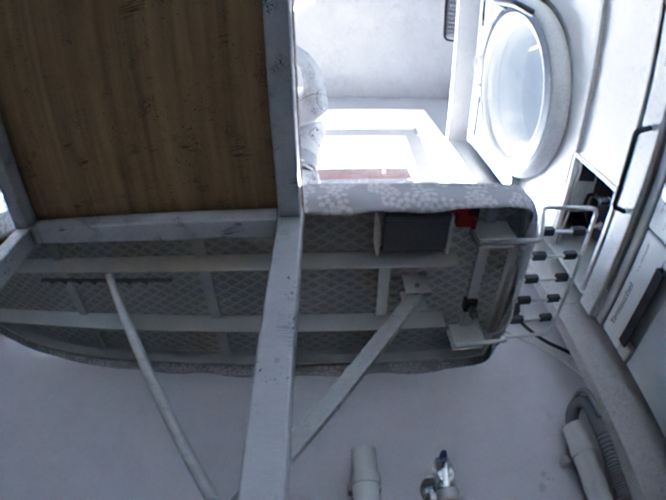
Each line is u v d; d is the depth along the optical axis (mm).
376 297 696
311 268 602
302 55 752
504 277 670
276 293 315
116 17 305
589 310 686
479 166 1307
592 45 617
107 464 605
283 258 351
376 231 577
